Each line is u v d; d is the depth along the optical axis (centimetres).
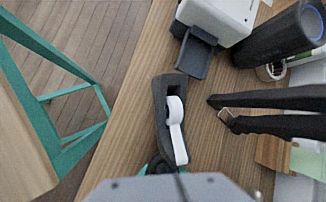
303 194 26.0
